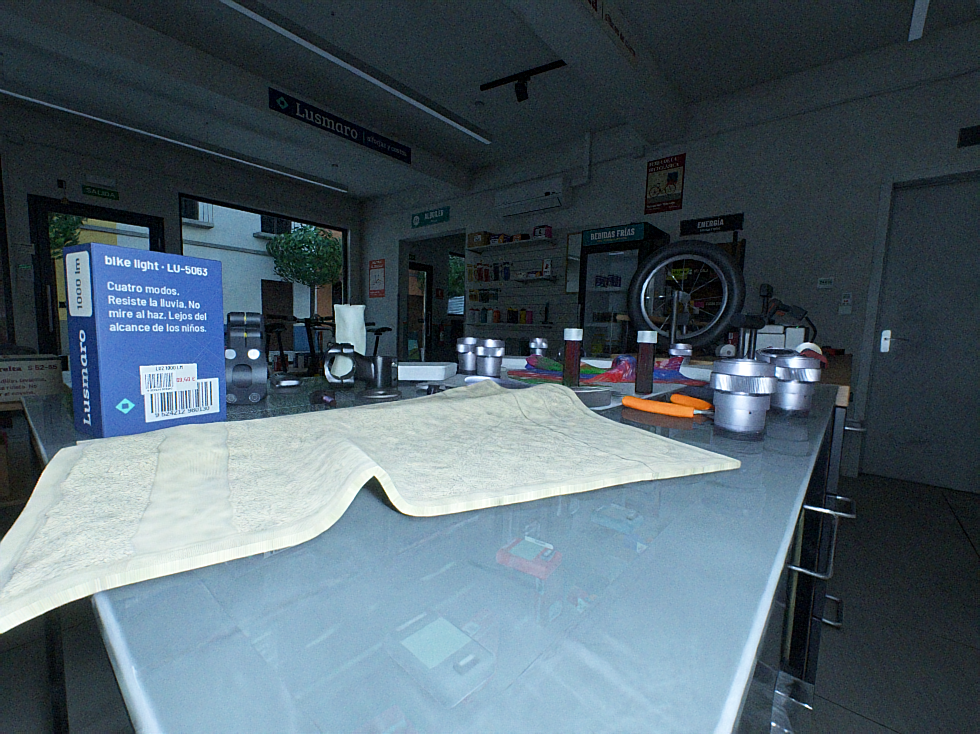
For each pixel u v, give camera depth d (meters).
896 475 3.094
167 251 5.082
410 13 2.724
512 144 4.601
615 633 0.132
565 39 2.541
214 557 0.145
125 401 0.292
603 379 0.647
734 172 3.511
